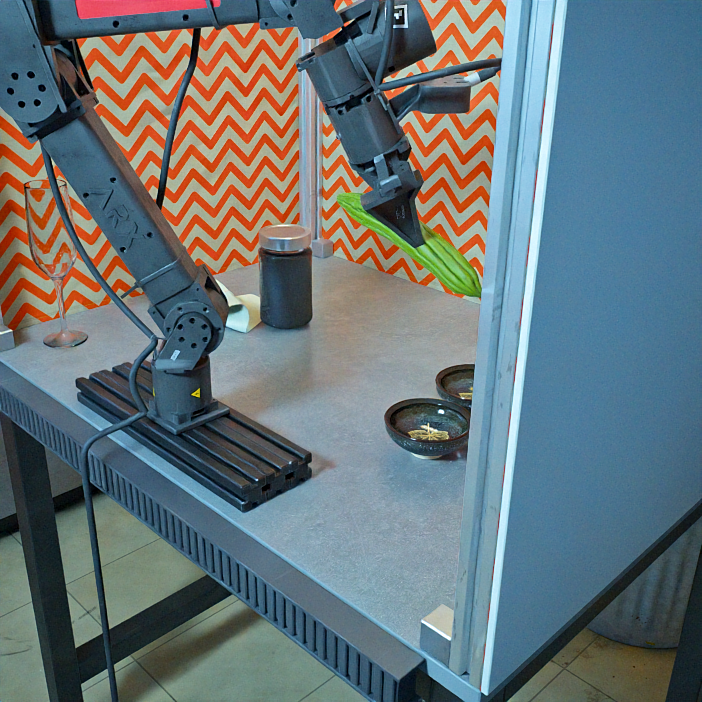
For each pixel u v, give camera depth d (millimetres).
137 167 1240
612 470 639
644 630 1727
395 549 749
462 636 600
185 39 1232
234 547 752
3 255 1135
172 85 1240
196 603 1543
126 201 785
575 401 556
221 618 1804
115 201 785
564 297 501
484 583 568
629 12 455
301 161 1457
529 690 1639
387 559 736
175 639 1745
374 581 710
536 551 584
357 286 1366
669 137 536
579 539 634
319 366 1090
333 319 1236
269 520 785
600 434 602
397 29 732
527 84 446
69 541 2034
